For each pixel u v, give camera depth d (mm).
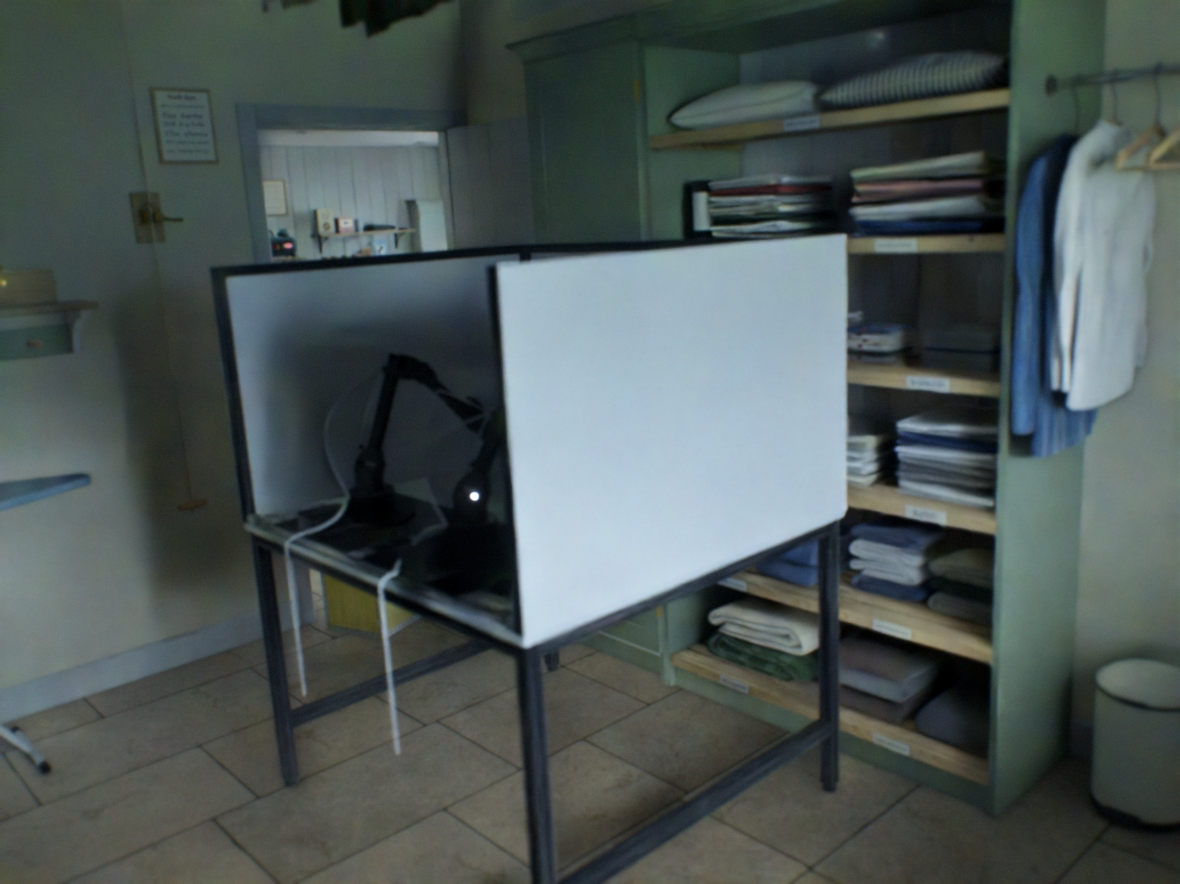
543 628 2002
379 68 4232
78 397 3600
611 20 3113
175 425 3842
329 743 3289
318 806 2931
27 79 3374
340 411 3058
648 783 2956
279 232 8648
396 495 2911
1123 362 2477
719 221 3158
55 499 3589
